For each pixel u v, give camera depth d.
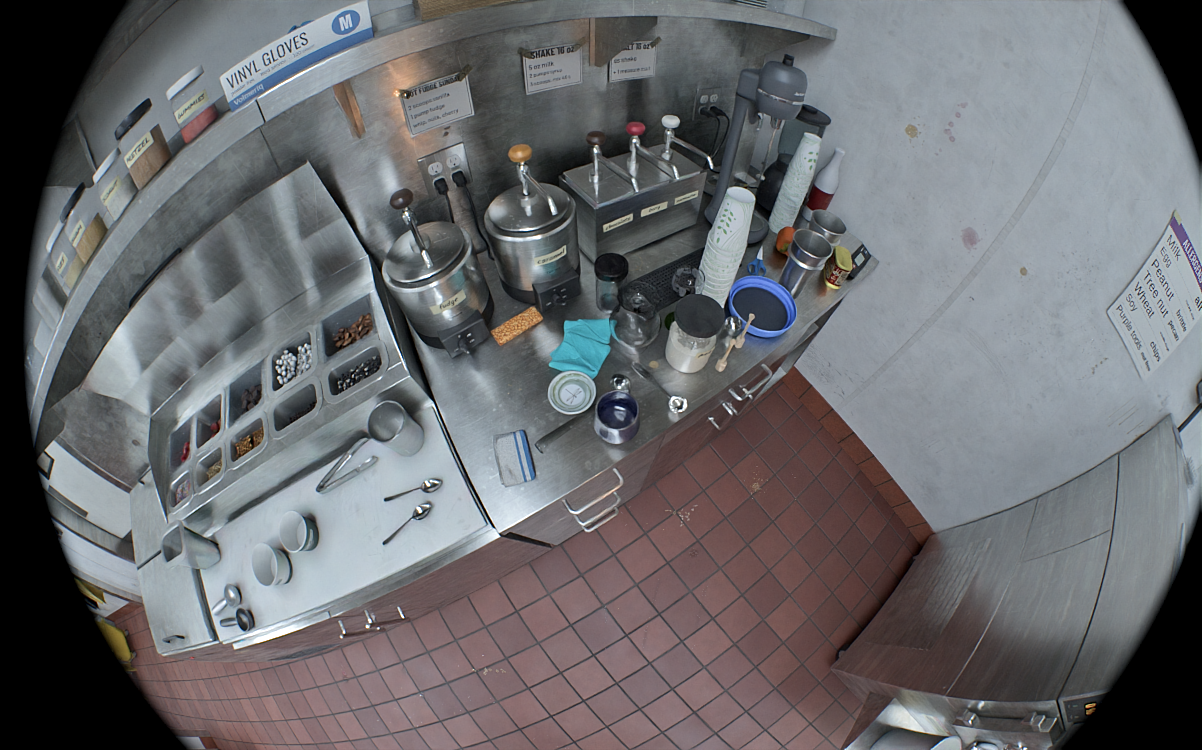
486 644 1.055
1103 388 0.381
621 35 0.611
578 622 1.150
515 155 0.611
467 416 0.696
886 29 0.598
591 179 0.831
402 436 0.578
